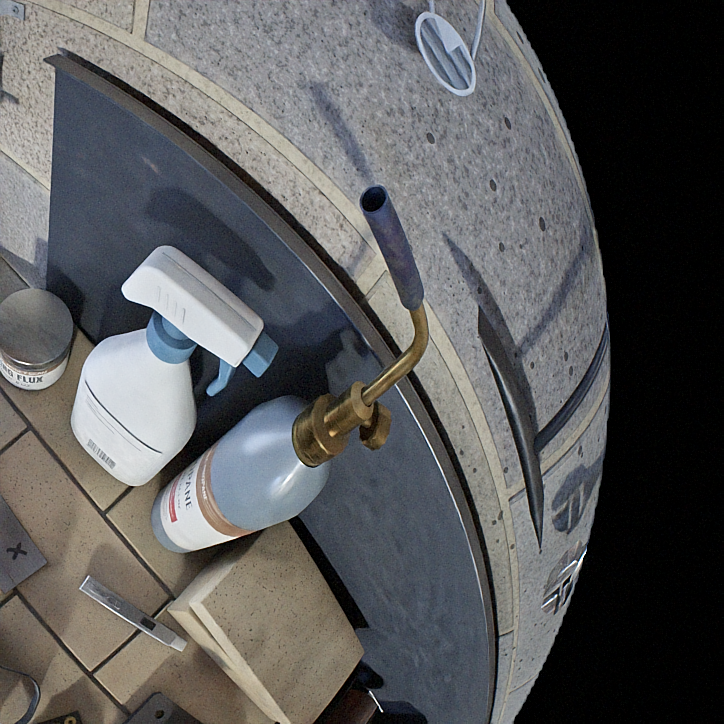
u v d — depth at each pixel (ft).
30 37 1.028
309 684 0.893
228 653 1.052
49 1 0.886
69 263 1.552
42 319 1.523
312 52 0.458
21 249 1.946
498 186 0.214
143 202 1.050
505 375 0.250
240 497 0.813
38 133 1.317
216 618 1.037
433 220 0.415
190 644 1.275
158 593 1.361
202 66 0.692
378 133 0.440
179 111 0.830
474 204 0.297
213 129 0.786
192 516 1.074
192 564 1.394
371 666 0.980
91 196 1.214
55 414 1.619
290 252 0.699
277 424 0.747
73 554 1.428
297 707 0.864
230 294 0.752
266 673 0.942
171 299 0.794
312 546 1.137
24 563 1.408
